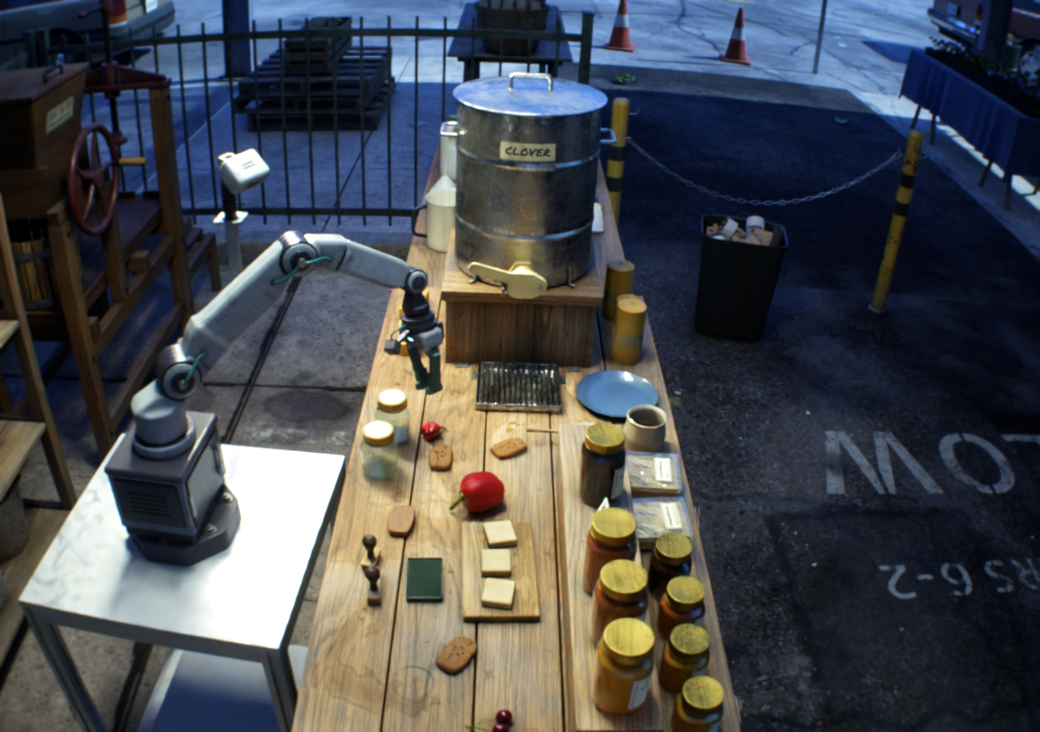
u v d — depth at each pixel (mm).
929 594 2714
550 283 2065
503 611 1484
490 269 1955
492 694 1354
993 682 2383
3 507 2321
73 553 1585
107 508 1704
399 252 4455
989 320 4414
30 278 2654
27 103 2264
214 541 1608
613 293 2332
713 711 1212
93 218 3445
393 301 2406
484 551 1581
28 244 2590
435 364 1709
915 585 2751
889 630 2584
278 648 1450
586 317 2094
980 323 4375
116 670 2299
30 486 2927
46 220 2546
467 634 1457
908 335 4201
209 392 3499
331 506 1813
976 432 3517
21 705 2134
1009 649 2493
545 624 1485
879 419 3568
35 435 2390
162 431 1499
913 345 4119
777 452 3350
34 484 2938
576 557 1471
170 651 2220
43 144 2426
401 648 1422
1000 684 2374
